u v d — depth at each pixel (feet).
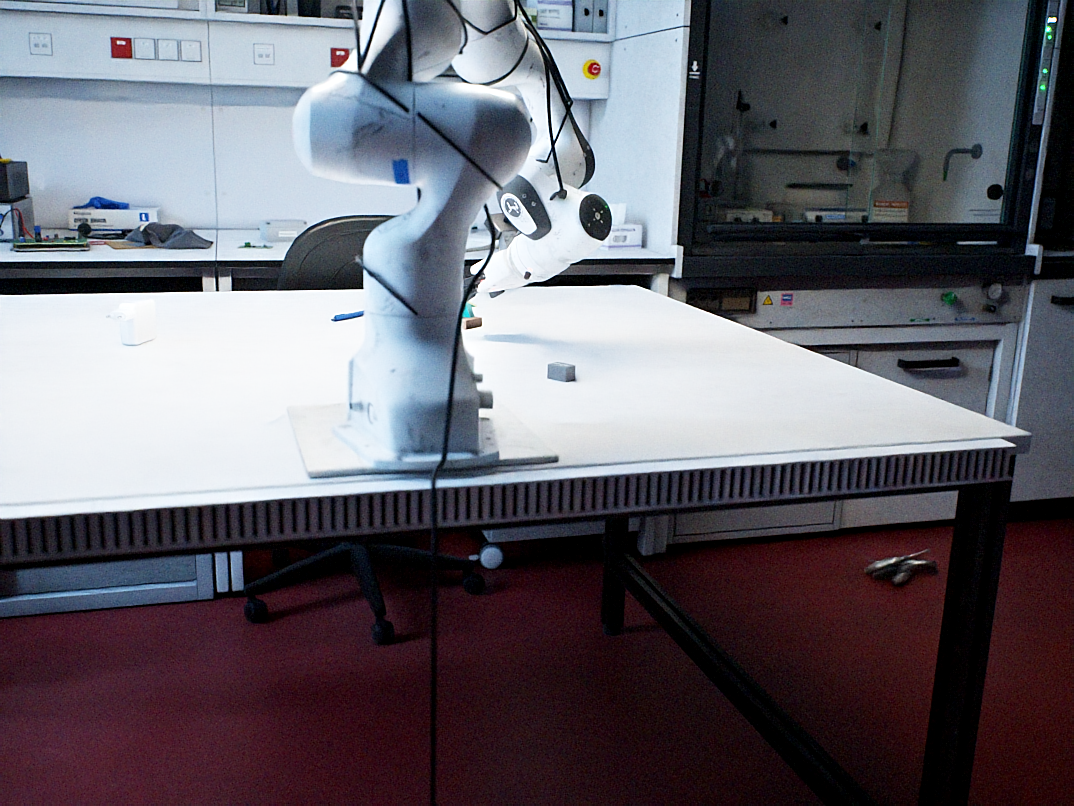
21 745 7.033
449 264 3.819
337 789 6.664
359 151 3.654
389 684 7.936
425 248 3.752
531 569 10.089
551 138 5.099
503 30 4.742
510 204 5.266
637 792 6.722
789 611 9.353
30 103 10.131
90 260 8.232
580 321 6.660
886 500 11.172
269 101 10.709
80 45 9.606
